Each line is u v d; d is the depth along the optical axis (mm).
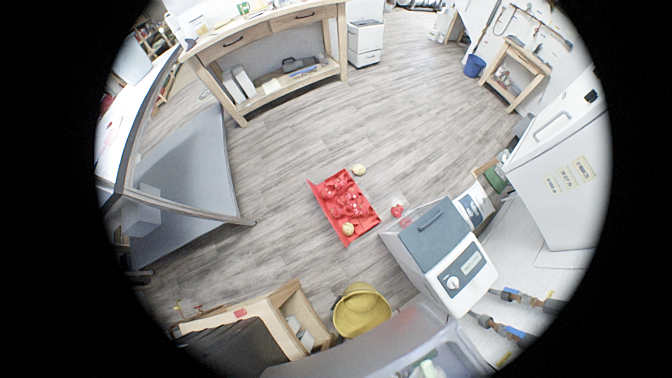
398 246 590
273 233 944
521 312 230
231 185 886
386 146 1244
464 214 909
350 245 927
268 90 1258
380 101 1466
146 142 1298
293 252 896
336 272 849
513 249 534
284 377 135
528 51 948
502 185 1053
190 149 973
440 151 1230
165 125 1418
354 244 930
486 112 1470
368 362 144
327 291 791
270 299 480
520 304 260
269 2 669
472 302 376
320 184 1092
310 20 891
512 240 596
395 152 1221
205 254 823
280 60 1384
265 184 1096
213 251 843
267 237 929
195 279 717
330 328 674
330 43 1453
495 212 987
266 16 684
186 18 566
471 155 1216
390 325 227
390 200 1057
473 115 1434
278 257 875
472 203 937
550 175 301
